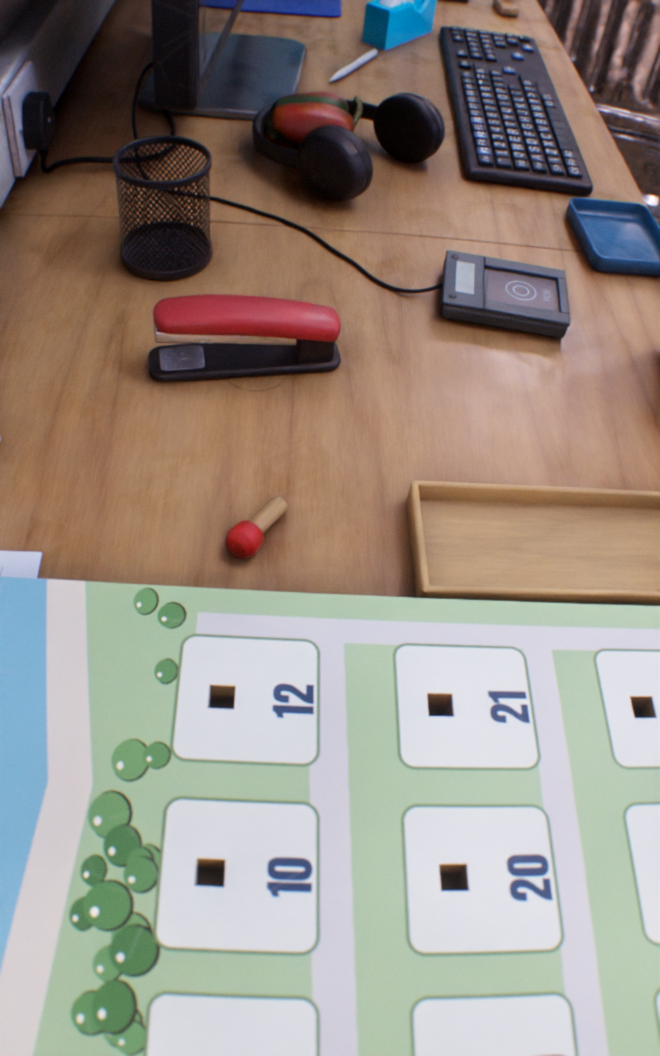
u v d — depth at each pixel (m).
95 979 0.357
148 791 0.418
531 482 0.611
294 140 0.819
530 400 0.666
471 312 0.707
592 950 0.384
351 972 0.371
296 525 0.568
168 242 0.755
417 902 0.394
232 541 0.533
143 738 0.436
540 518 0.582
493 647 0.490
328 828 0.415
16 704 0.440
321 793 0.426
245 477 0.590
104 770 0.422
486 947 0.383
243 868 0.398
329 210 0.816
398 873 0.403
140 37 1.067
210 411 0.627
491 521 0.577
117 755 0.428
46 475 0.575
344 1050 0.348
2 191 0.753
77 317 0.683
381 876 0.401
